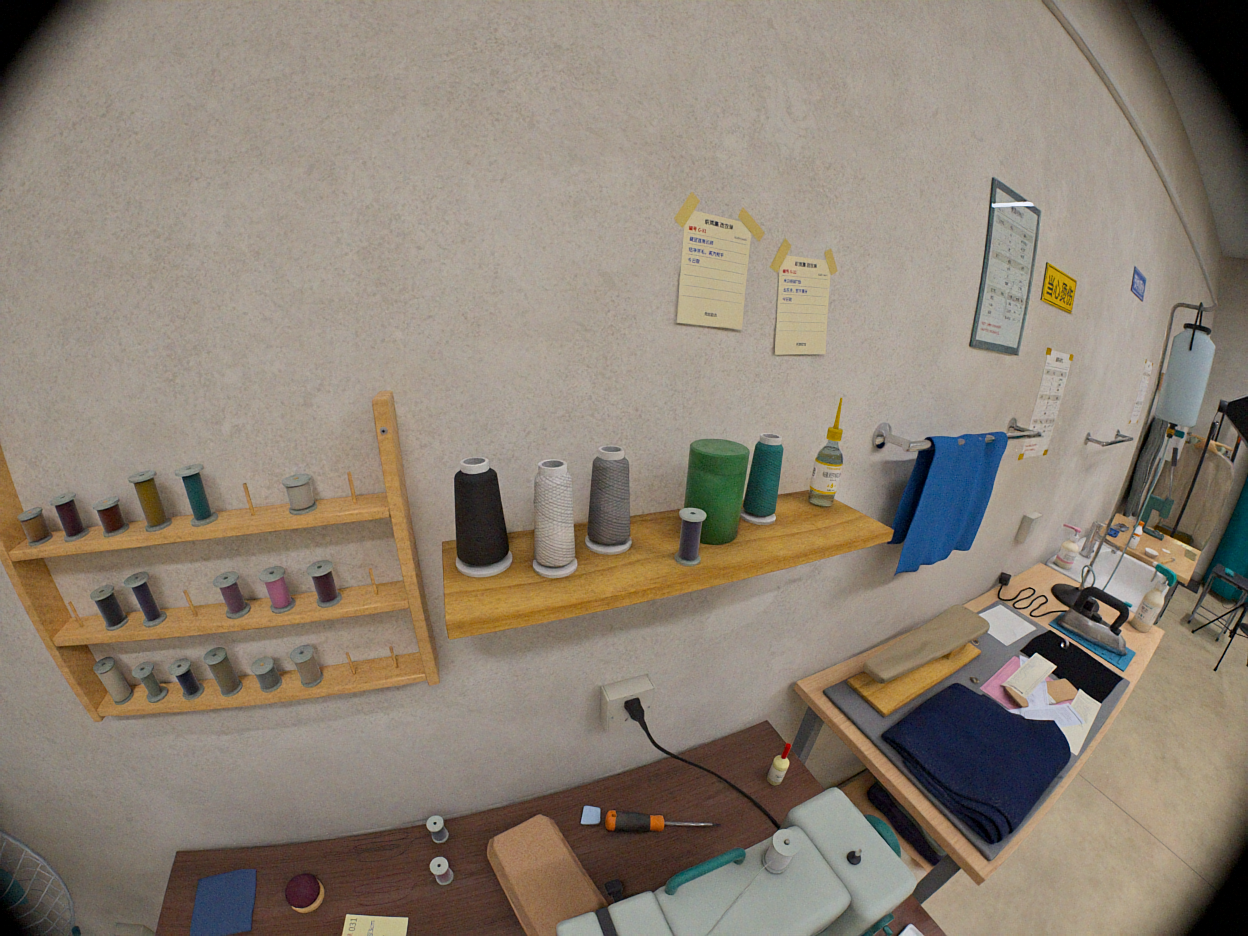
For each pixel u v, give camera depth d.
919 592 0.991
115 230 0.268
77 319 0.279
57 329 0.272
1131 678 0.746
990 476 0.771
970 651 0.892
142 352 0.318
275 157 0.306
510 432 0.487
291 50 0.270
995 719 0.663
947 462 0.683
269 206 0.321
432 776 0.646
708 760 0.806
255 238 0.327
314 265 0.356
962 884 0.995
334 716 0.541
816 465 0.615
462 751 0.646
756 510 0.565
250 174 0.303
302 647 0.472
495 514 0.430
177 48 0.226
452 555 0.475
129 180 0.257
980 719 0.672
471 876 0.582
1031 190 0.648
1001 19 0.476
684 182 0.445
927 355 0.686
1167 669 1.634
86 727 0.401
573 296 0.454
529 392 0.477
